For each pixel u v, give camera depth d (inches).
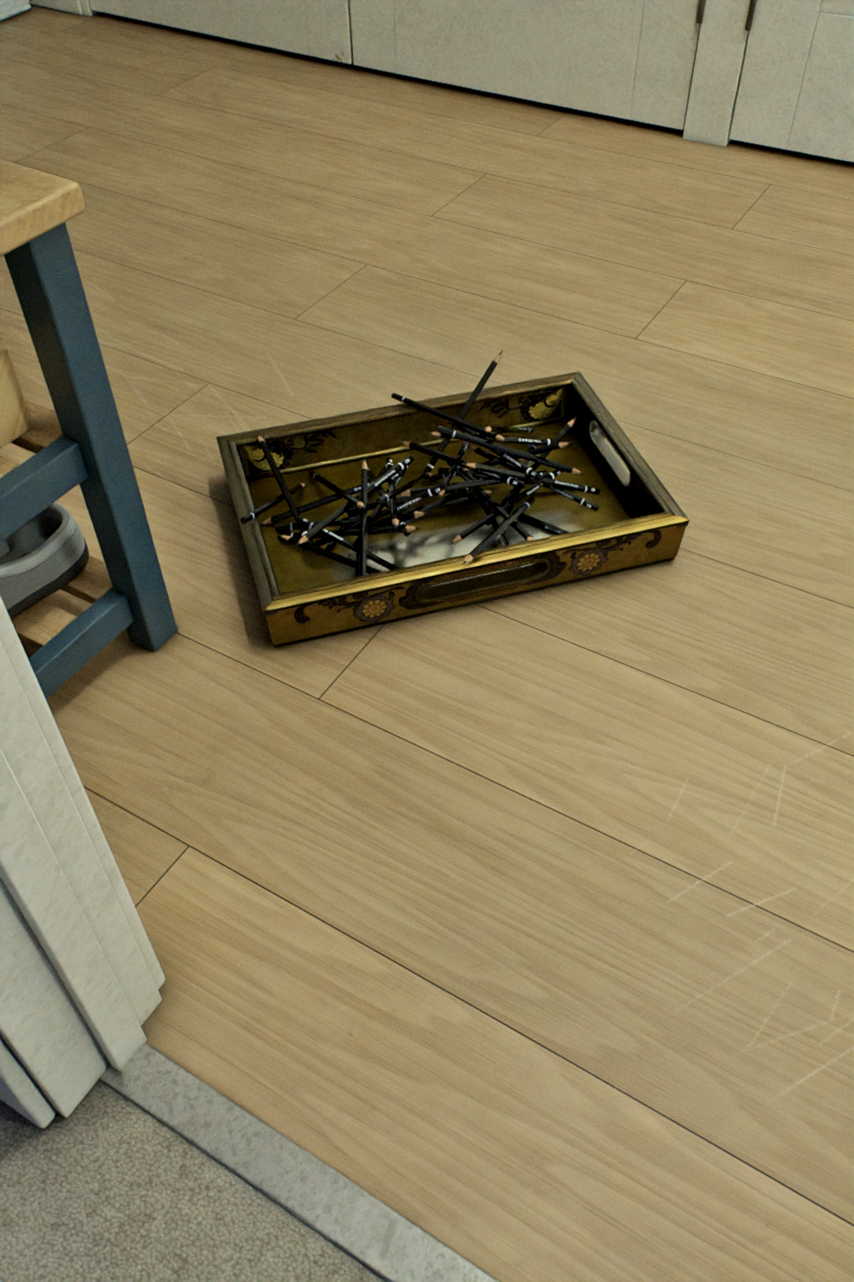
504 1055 29.84
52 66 87.24
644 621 41.79
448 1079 29.40
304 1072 29.60
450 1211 27.11
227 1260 26.44
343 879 33.85
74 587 39.39
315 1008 30.88
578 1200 27.25
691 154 73.39
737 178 70.53
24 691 21.36
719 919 32.69
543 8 74.94
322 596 39.71
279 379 54.44
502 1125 28.54
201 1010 30.90
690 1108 28.79
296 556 44.40
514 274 61.91
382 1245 26.50
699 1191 27.37
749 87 71.16
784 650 40.59
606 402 52.54
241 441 46.70
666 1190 27.39
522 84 79.16
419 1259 26.27
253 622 42.07
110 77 85.41
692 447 49.81
